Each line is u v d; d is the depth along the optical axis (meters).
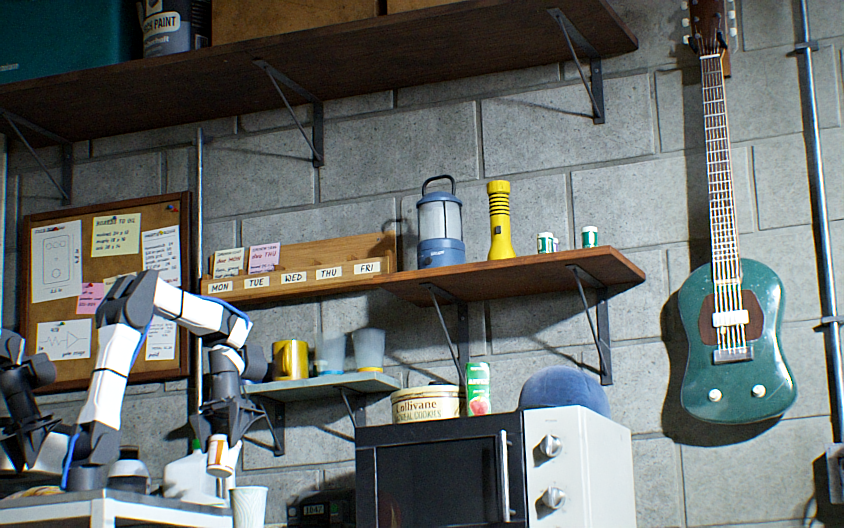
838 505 3.593
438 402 3.549
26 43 4.164
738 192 3.824
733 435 3.702
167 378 4.192
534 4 3.706
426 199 3.853
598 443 3.437
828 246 3.697
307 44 3.873
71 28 4.134
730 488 3.677
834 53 3.830
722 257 3.715
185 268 4.230
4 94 4.099
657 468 3.740
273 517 4.019
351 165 4.167
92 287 4.314
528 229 3.972
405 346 4.008
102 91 4.106
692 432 3.738
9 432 3.694
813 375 3.673
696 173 3.867
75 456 3.238
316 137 4.211
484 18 3.769
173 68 3.981
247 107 4.252
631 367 3.812
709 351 3.680
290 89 4.143
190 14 4.042
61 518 2.983
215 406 3.469
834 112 3.794
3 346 3.693
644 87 3.958
